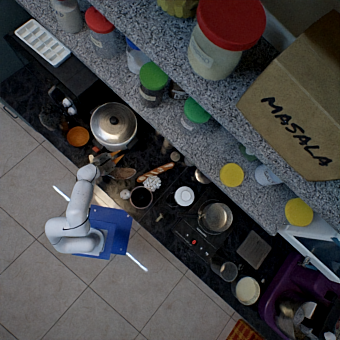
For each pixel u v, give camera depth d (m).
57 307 1.822
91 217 1.983
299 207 0.741
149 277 1.995
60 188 1.990
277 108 0.435
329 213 0.529
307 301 1.086
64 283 1.862
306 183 0.532
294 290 1.263
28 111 1.250
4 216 1.869
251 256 1.336
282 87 0.397
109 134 1.127
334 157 0.419
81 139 1.269
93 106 1.249
